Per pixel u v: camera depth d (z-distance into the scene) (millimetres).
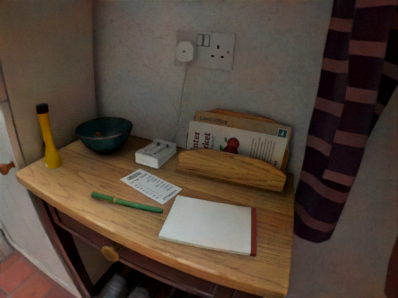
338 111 347
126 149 572
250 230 334
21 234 746
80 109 602
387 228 468
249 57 460
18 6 351
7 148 435
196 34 471
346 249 542
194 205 383
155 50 534
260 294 256
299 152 499
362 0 272
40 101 467
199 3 448
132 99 621
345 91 328
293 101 460
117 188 421
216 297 344
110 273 811
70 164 482
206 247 304
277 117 488
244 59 465
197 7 453
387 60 322
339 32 332
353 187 472
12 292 800
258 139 443
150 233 326
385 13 254
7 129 400
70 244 557
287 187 458
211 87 521
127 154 548
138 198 400
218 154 438
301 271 639
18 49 377
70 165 479
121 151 560
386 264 507
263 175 424
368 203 469
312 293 664
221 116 499
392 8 249
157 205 387
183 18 475
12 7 342
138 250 315
